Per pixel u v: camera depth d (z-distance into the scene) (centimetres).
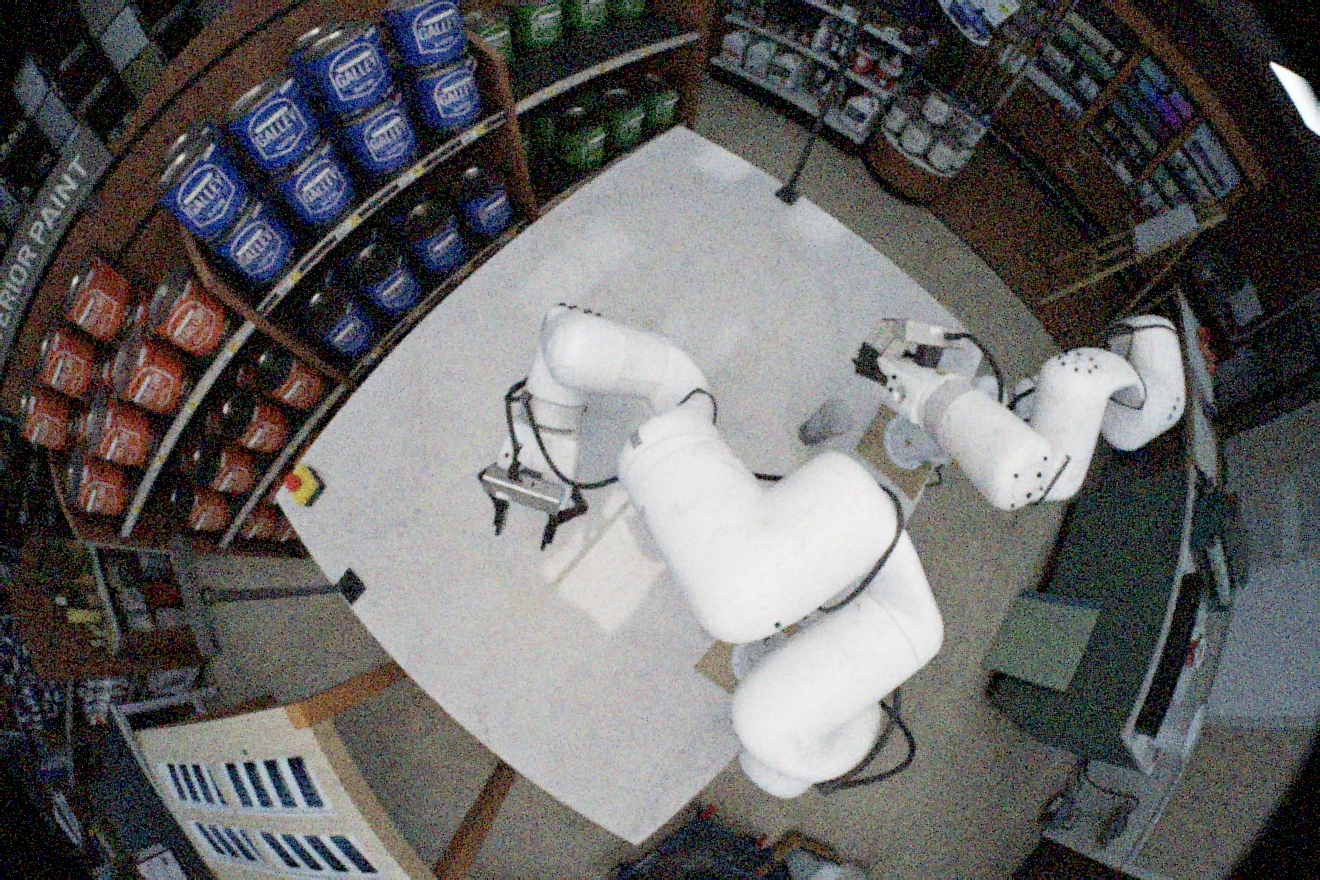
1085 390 22.9
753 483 26.9
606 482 42.1
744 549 22.8
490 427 82.7
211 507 81.6
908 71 171.2
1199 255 147.9
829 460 25.0
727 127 221.8
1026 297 207.8
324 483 76.2
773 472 84.2
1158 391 24.1
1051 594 135.5
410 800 112.1
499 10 75.6
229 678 113.0
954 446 32.9
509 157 103.8
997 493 27.2
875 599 26.0
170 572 115.4
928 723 135.4
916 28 132.9
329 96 50.1
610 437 83.9
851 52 58.9
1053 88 183.1
